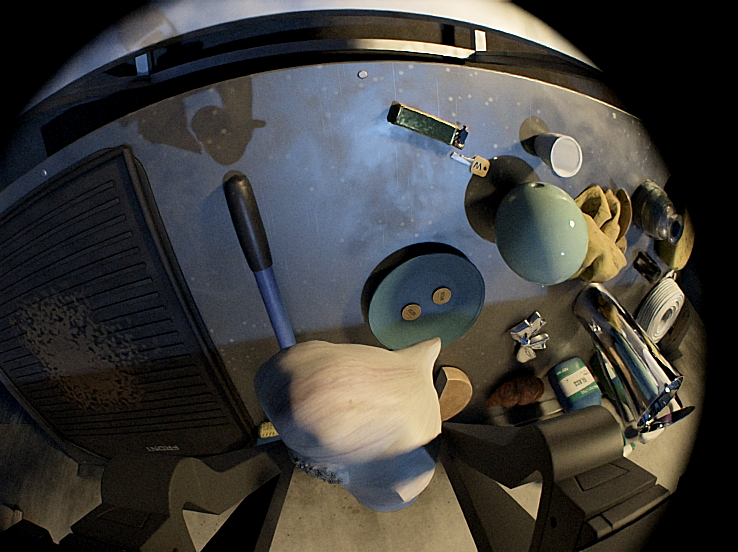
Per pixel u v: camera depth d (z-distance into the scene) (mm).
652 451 523
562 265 288
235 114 273
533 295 469
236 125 282
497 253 413
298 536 581
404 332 480
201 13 203
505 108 278
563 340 554
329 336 482
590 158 310
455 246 402
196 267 385
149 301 401
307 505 628
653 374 309
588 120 272
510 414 693
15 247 302
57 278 348
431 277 428
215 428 597
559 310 498
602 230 361
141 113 250
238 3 203
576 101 256
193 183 316
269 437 571
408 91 271
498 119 289
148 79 628
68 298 371
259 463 96
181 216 339
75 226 311
